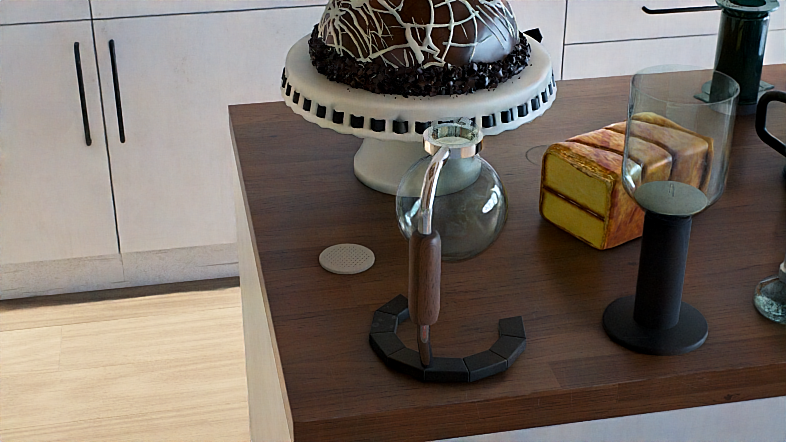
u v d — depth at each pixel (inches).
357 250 50.64
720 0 111.63
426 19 50.49
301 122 62.52
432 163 39.50
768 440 45.67
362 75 51.34
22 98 102.73
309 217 53.50
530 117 52.15
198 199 110.47
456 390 42.41
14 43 100.40
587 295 47.92
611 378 43.07
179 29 102.65
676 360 44.05
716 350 44.62
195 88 105.41
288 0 103.38
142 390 101.19
